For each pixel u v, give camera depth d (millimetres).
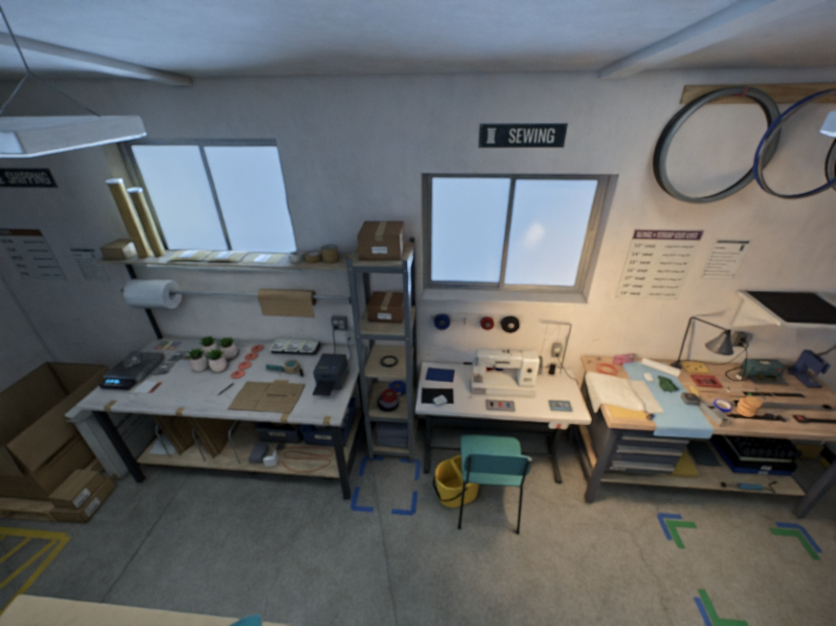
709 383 2708
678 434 2409
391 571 2532
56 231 2890
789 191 2283
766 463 2792
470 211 2698
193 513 2892
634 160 2275
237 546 2682
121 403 2621
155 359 2935
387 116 2276
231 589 2454
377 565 2565
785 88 2015
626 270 2626
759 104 2033
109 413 3005
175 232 2998
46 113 2451
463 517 2839
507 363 2725
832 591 2402
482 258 2872
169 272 2985
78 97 2383
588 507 2893
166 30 1315
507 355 2719
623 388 2678
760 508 2869
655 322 2815
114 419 3052
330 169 2466
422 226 2729
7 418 3020
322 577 2507
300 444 3146
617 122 2182
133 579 2511
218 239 2995
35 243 2957
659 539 2686
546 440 3421
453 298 2848
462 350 3109
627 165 2292
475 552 2627
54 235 2909
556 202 2581
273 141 2541
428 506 2916
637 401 2553
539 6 1085
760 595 2388
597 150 2265
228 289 3015
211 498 2995
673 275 2613
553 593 2412
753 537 2689
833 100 2022
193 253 2719
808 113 2077
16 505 2835
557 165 2328
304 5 1074
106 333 3374
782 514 2828
